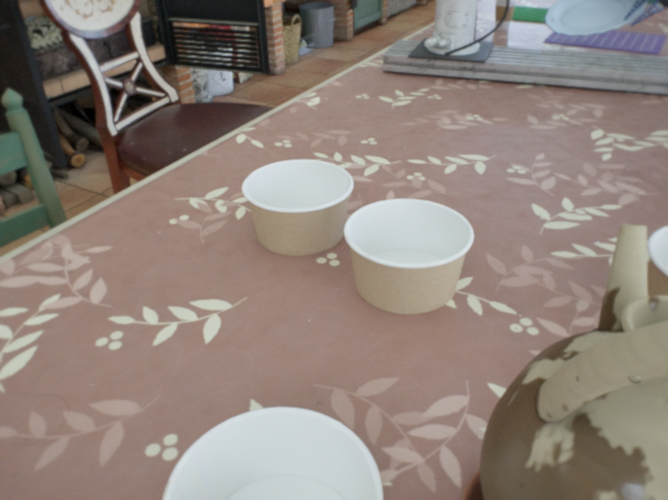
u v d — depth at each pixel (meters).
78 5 1.715
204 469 0.445
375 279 0.659
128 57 1.880
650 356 0.228
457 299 0.697
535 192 0.916
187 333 0.657
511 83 1.367
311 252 0.781
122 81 1.862
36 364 0.620
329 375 0.598
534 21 1.872
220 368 0.610
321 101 1.279
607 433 0.301
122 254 0.794
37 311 0.695
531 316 0.668
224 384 0.591
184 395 0.579
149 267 0.767
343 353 0.624
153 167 1.685
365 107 1.253
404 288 0.650
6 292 0.723
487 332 0.647
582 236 0.807
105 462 0.516
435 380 0.589
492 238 0.808
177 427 0.546
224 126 1.767
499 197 0.906
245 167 1.014
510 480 0.338
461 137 1.106
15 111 0.919
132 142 1.759
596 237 0.804
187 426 0.547
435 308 0.680
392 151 1.059
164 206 0.900
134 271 0.760
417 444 0.524
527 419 0.335
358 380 0.591
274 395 0.577
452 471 0.500
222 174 0.991
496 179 0.957
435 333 0.647
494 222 0.843
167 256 0.788
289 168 0.853
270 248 0.791
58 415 0.562
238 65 2.907
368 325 0.661
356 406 0.563
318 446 0.467
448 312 0.677
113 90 3.300
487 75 1.368
